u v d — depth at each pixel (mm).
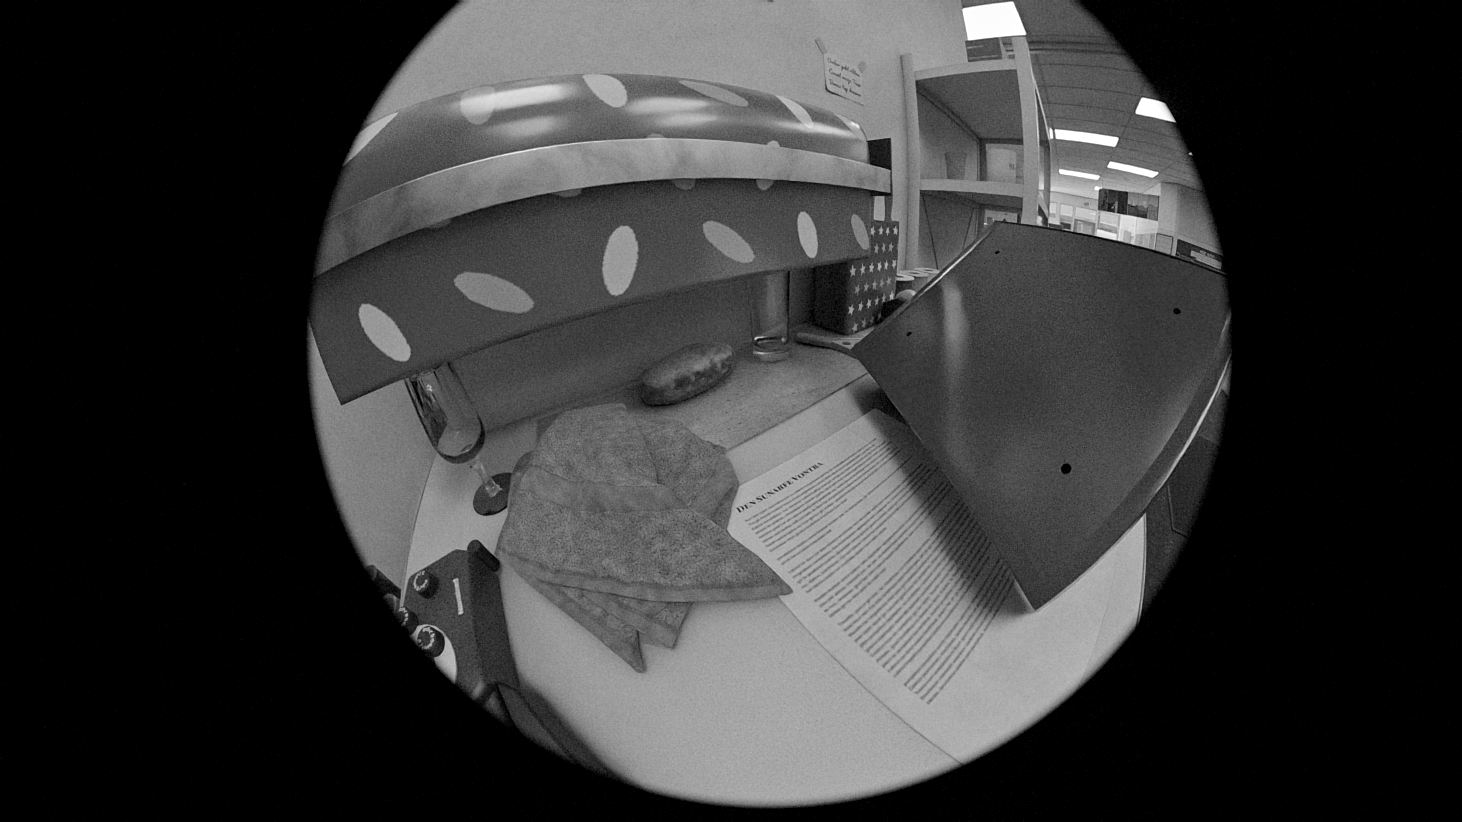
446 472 210
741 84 366
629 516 166
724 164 226
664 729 68
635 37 250
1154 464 63
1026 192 477
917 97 643
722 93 221
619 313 379
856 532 192
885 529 191
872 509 209
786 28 362
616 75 170
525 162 136
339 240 56
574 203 178
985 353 202
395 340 110
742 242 277
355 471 139
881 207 663
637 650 106
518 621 105
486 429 290
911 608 131
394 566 166
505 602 114
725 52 329
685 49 295
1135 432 81
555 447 203
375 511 158
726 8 293
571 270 192
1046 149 781
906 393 239
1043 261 204
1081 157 3414
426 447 229
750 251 286
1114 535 63
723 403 353
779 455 275
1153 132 1229
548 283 183
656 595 136
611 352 387
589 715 65
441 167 105
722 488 206
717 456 234
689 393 339
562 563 144
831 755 57
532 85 130
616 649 101
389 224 84
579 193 177
